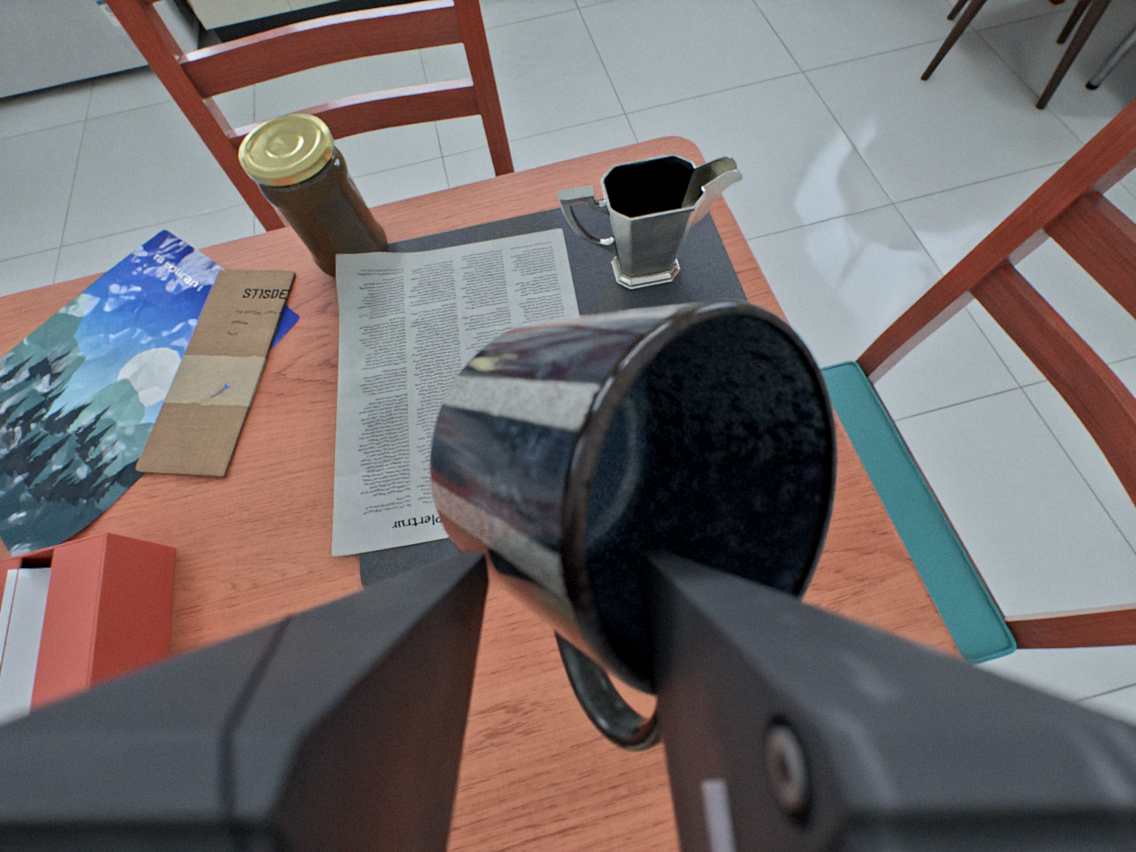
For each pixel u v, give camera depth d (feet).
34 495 1.398
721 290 1.506
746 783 0.175
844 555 1.204
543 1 6.323
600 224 1.635
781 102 5.350
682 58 5.730
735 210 4.819
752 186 4.922
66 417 1.490
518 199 1.715
